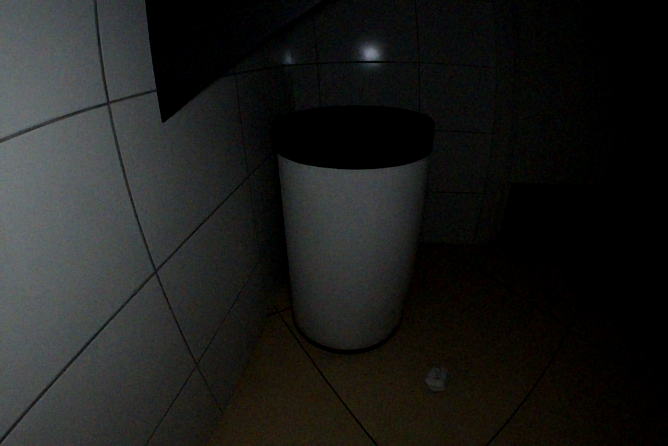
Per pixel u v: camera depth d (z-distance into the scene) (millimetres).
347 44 785
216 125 463
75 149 223
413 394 465
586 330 405
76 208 226
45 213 195
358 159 416
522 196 762
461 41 667
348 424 435
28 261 176
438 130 793
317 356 608
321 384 535
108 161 262
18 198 170
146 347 305
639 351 226
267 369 588
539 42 568
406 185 440
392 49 749
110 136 263
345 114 681
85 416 197
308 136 439
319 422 450
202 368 424
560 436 218
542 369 388
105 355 242
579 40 495
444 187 851
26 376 151
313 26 793
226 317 510
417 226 500
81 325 220
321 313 574
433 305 685
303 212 506
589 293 500
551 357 402
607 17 399
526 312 557
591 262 600
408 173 433
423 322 641
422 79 753
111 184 267
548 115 638
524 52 603
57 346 190
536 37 567
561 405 280
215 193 469
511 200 782
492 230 838
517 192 765
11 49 149
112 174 268
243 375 576
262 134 655
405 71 761
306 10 240
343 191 445
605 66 474
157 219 337
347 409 470
